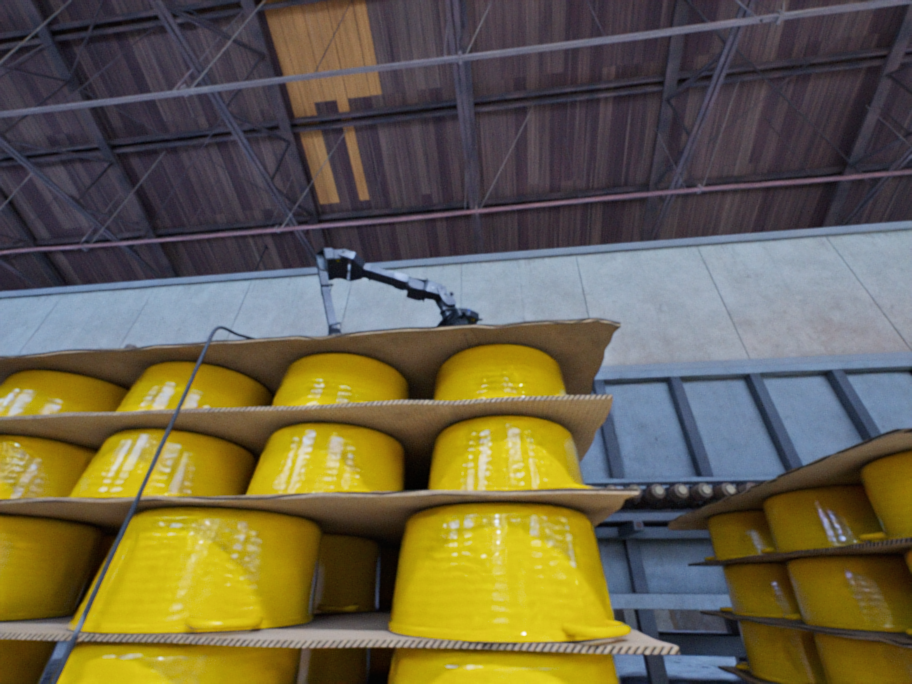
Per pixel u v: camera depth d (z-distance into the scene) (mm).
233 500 442
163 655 391
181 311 3147
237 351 613
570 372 663
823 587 691
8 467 576
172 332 3028
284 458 513
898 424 2084
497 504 429
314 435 527
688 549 1879
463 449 501
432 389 729
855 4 3870
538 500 432
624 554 1897
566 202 5855
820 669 794
